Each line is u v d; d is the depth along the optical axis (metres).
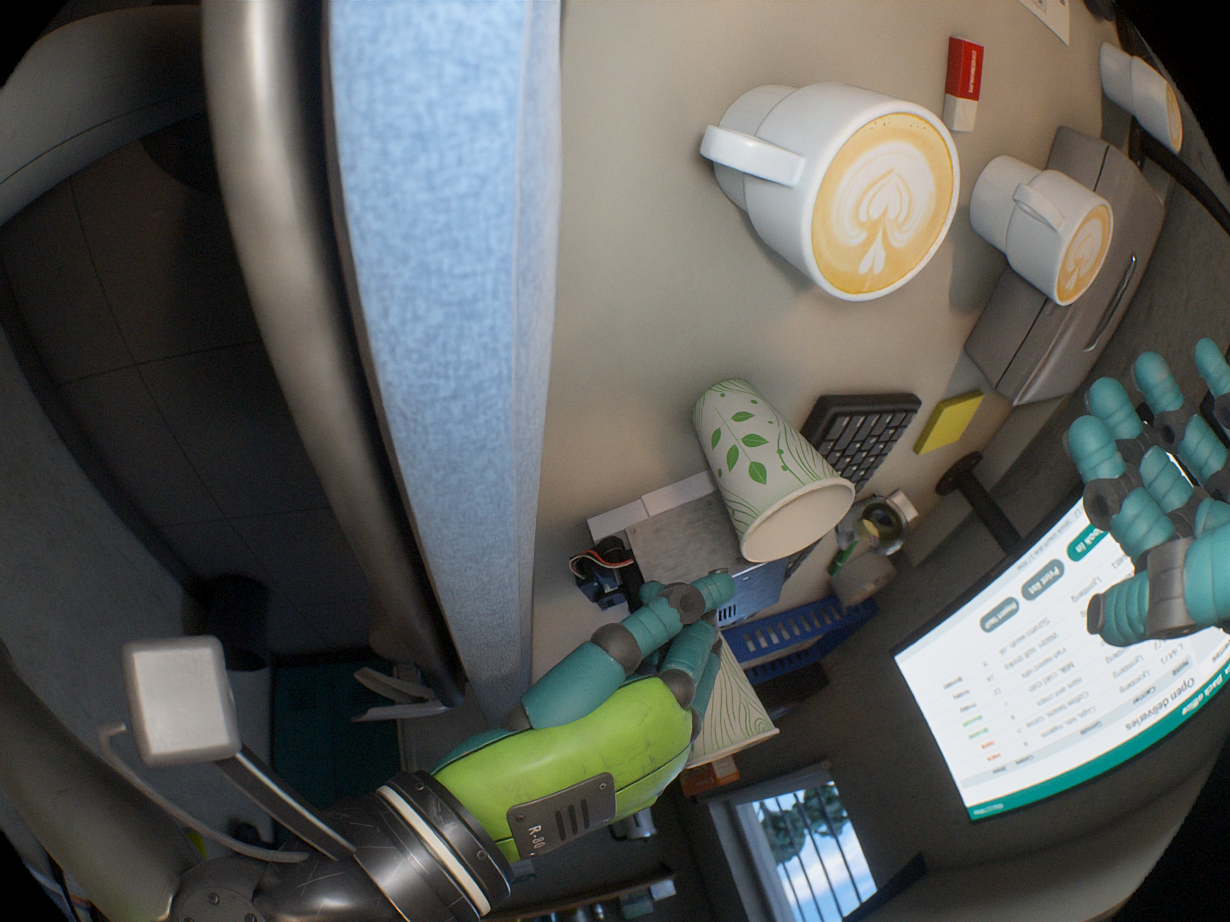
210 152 0.560
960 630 0.525
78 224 0.534
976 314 0.337
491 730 0.153
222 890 0.071
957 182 0.140
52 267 0.552
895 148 0.129
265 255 0.069
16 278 0.502
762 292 0.271
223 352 0.880
